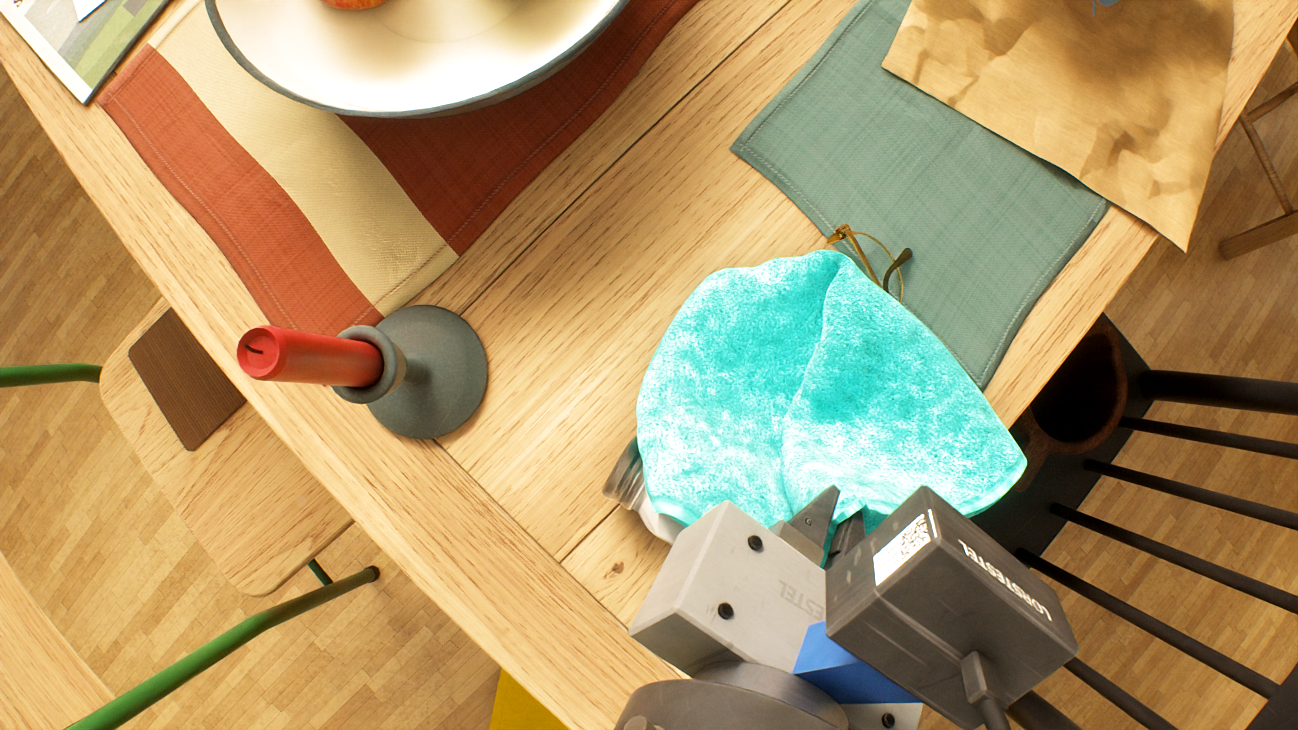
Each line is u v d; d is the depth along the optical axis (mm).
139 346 735
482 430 451
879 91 462
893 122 461
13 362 1191
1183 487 587
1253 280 1205
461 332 446
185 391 732
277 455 732
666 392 422
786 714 218
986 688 182
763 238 457
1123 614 552
